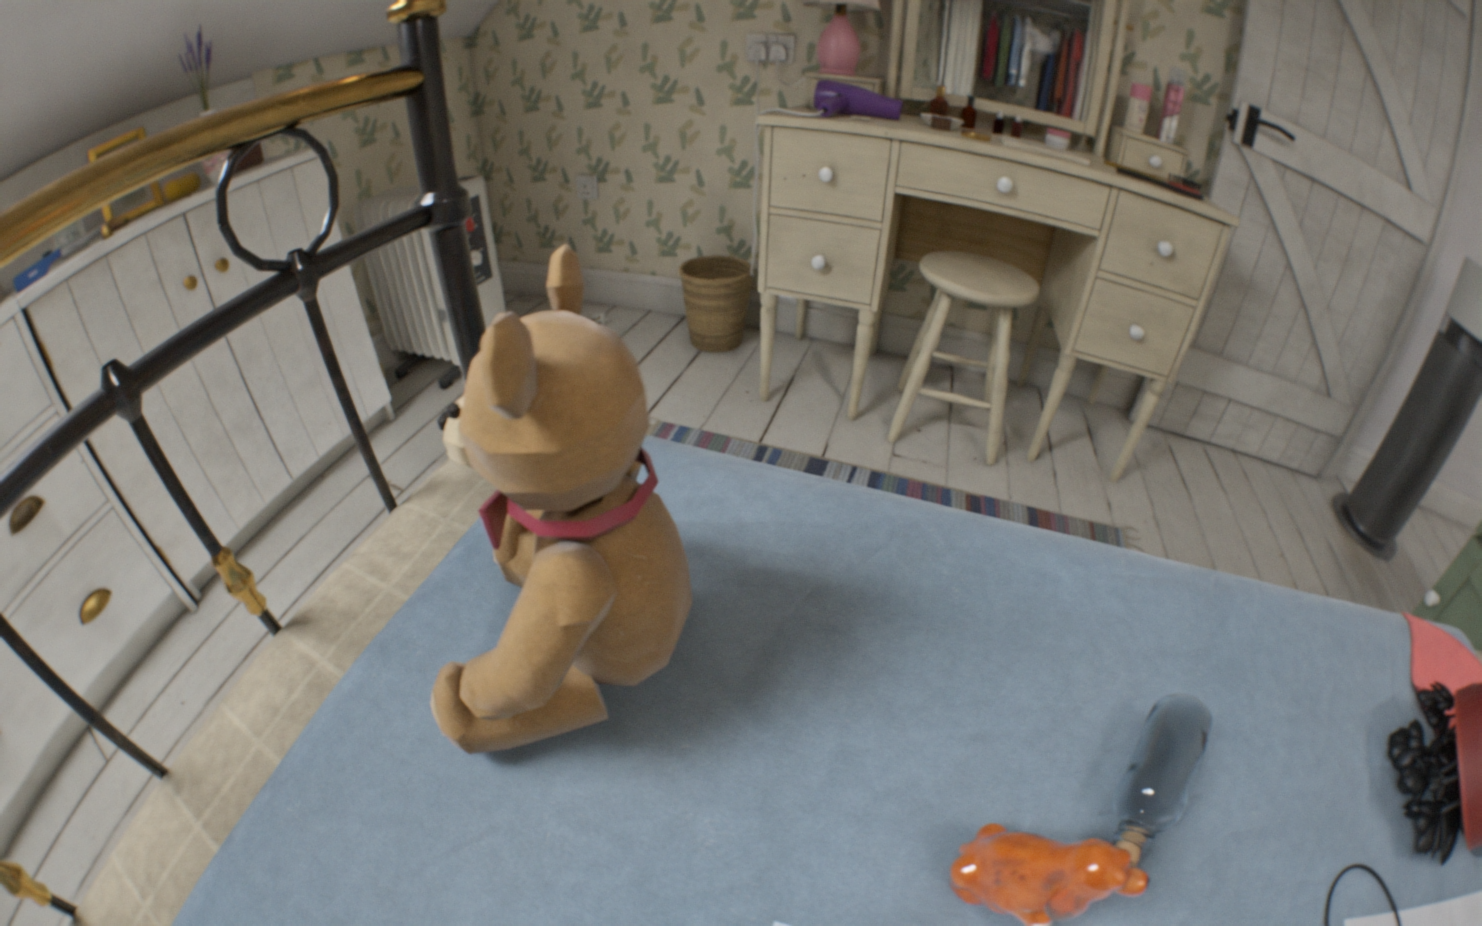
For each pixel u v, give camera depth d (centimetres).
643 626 23.3
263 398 104.9
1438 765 14.0
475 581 33.9
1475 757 10.4
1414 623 25.7
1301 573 104.2
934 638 31.3
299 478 123.9
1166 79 104.3
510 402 15.2
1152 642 29.8
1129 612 31.5
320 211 106.8
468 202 39.4
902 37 126.3
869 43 130.3
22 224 10.5
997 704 27.7
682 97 156.6
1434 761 14.8
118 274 63.3
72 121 51.5
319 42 105.4
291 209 98.9
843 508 38.8
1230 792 21.2
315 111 25.0
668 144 167.7
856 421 152.5
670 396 160.5
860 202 116.1
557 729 24.8
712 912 19.9
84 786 52.8
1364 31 57.8
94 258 56.7
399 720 25.9
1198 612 30.7
